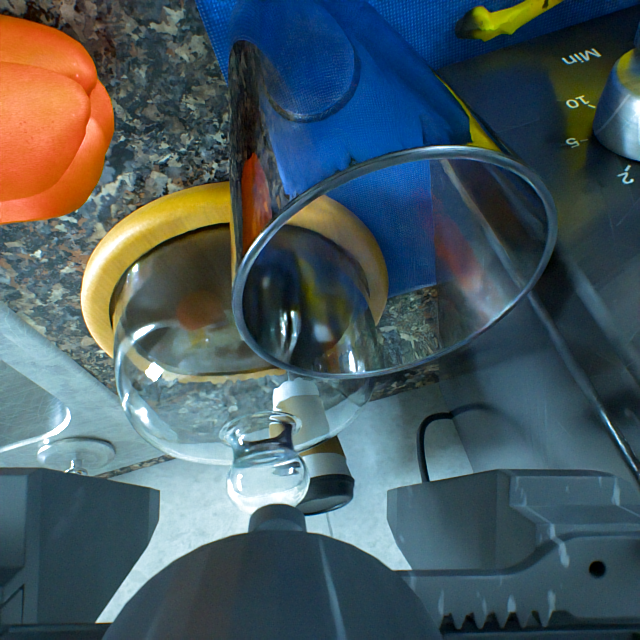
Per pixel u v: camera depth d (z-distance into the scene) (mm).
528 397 231
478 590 90
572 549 91
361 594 63
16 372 491
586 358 164
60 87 171
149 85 230
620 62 173
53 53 171
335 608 57
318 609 56
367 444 512
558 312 174
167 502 523
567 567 91
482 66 224
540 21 243
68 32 207
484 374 299
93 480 124
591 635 94
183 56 223
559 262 163
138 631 59
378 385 509
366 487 489
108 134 206
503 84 214
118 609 475
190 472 535
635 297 148
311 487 408
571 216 169
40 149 171
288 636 50
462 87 219
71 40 184
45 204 192
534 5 218
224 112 248
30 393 476
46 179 181
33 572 100
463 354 340
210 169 272
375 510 476
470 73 223
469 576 90
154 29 213
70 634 90
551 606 91
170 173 268
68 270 307
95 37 210
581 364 168
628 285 151
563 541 92
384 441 510
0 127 163
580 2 240
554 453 218
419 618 67
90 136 184
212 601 59
